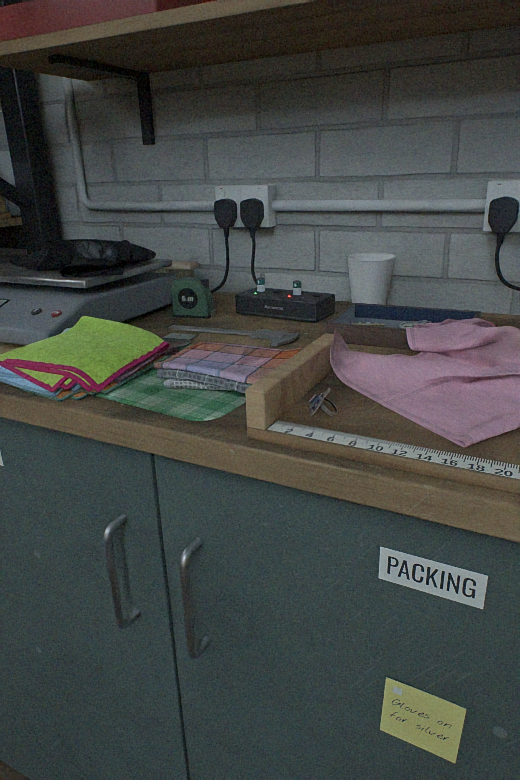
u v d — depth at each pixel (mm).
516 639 463
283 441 498
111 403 607
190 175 1138
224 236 1092
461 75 863
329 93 961
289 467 486
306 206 1027
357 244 1028
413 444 471
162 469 590
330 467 467
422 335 727
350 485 463
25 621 841
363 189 989
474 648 485
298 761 651
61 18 850
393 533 484
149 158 1169
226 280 1184
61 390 627
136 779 848
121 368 654
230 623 624
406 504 445
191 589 635
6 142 1336
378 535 492
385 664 539
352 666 560
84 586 734
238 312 966
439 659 507
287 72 981
